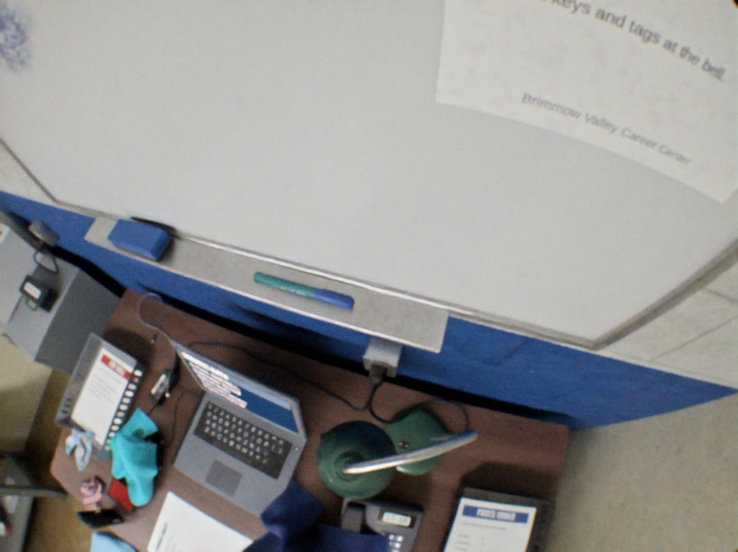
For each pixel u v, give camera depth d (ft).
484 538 2.096
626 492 1.909
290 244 1.311
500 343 1.614
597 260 0.787
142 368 2.886
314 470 2.489
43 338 3.004
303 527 2.048
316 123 0.726
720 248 0.532
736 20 0.179
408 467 2.393
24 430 4.626
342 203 0.972
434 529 2.192
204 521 2.272
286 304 1.371
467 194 0.774
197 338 3.101
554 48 0.399
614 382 1.603
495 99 0.529
